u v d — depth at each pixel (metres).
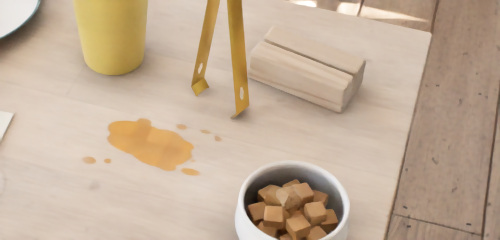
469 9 2.214
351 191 0.781
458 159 1.850
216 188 0.774
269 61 0.849
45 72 0.866
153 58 0.889
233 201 0.765
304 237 0.694
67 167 0.781
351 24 0.945
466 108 1.960
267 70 0.857
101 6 0.798
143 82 0.864
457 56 2.084
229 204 0.762
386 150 0.818
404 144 0.826
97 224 0.739
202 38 0.802
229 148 0.809
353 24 0.946
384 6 2.204
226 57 0.896
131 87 0.858
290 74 0.846
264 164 0.797
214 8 0.783
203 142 0.812
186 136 0.816
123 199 0.760
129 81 0.863
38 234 0.729
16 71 0.864
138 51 0.861
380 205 0.771
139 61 0.874
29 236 0.727
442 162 1.841
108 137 0.808
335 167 0.800
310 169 0.724
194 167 0.790
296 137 0.823
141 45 0.861
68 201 0.755
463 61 2.072
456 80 2.024
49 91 0.847
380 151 0.817
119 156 0.794
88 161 0.788
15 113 0.824
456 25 2.166
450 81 2.020
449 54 2.087
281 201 0.691
